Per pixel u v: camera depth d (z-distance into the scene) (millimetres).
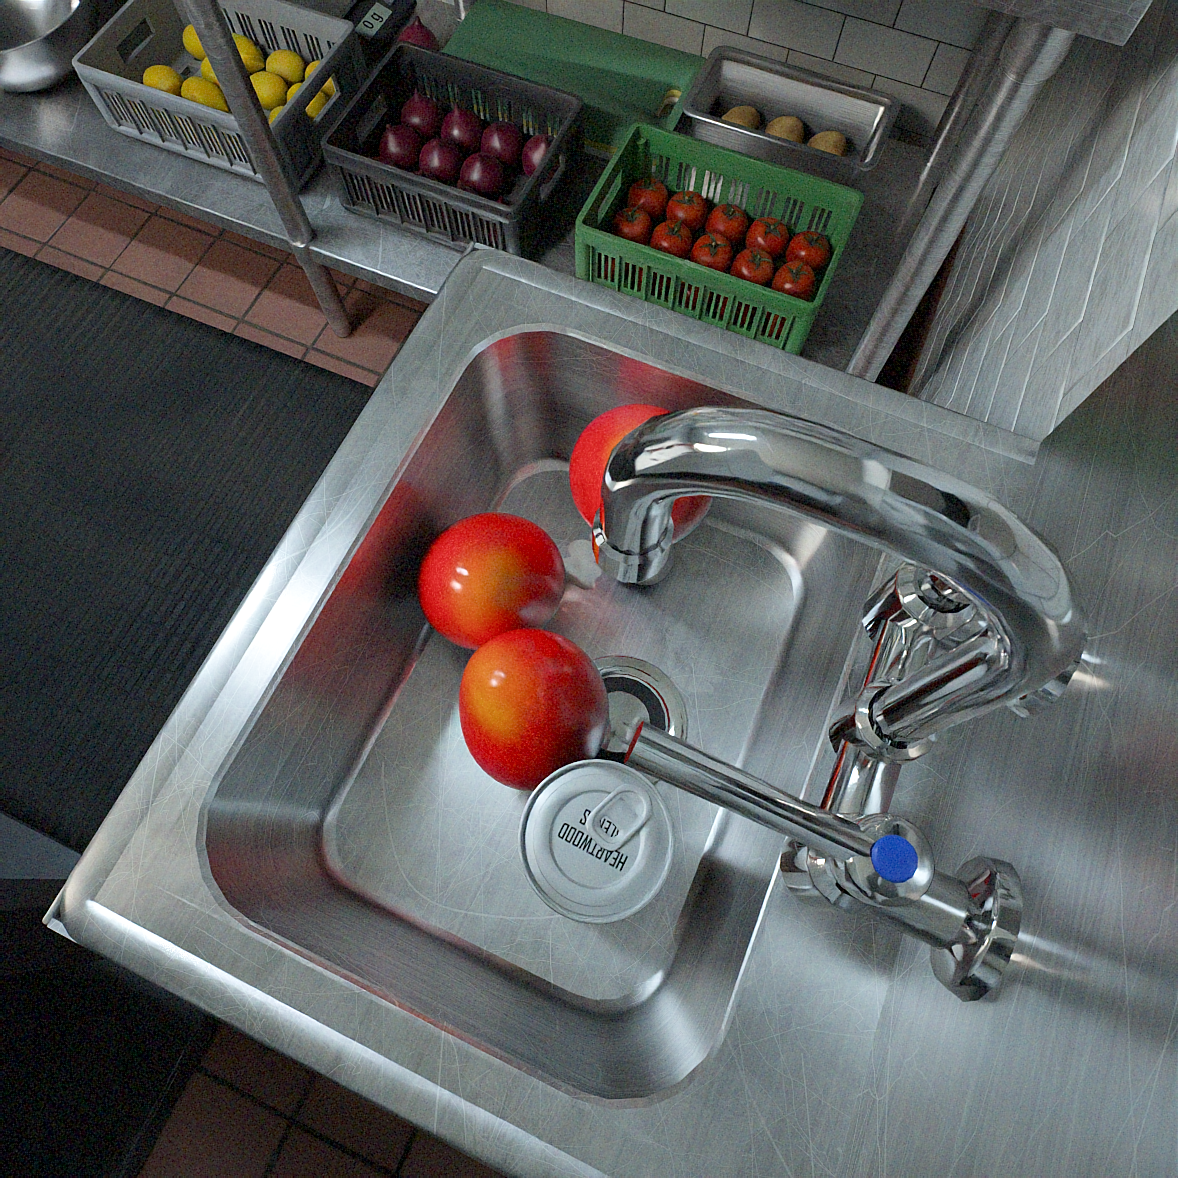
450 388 453
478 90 1294
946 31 1232
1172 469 284
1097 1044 203
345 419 1447
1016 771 307
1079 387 527
